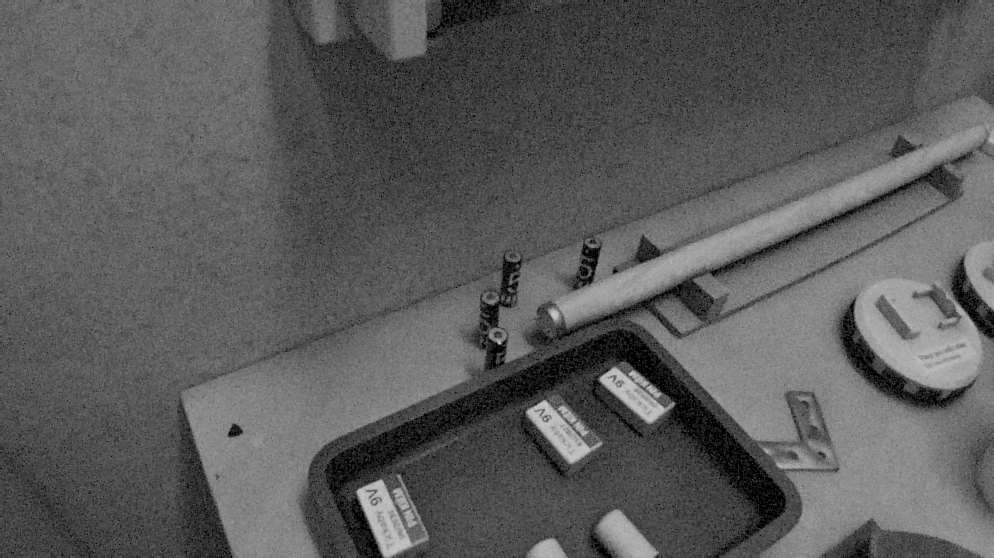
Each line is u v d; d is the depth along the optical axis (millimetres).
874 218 597
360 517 388
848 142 700
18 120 290
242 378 458
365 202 428
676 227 589
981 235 603
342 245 442
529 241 542
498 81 419
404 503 376
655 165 561
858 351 478
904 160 606
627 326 458
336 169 400
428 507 394
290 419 437
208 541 587
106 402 426
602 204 559
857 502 408
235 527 385
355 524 385
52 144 307
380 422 397
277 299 444
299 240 421
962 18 681
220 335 439
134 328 401
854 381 476
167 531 548
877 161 664
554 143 481
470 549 378
